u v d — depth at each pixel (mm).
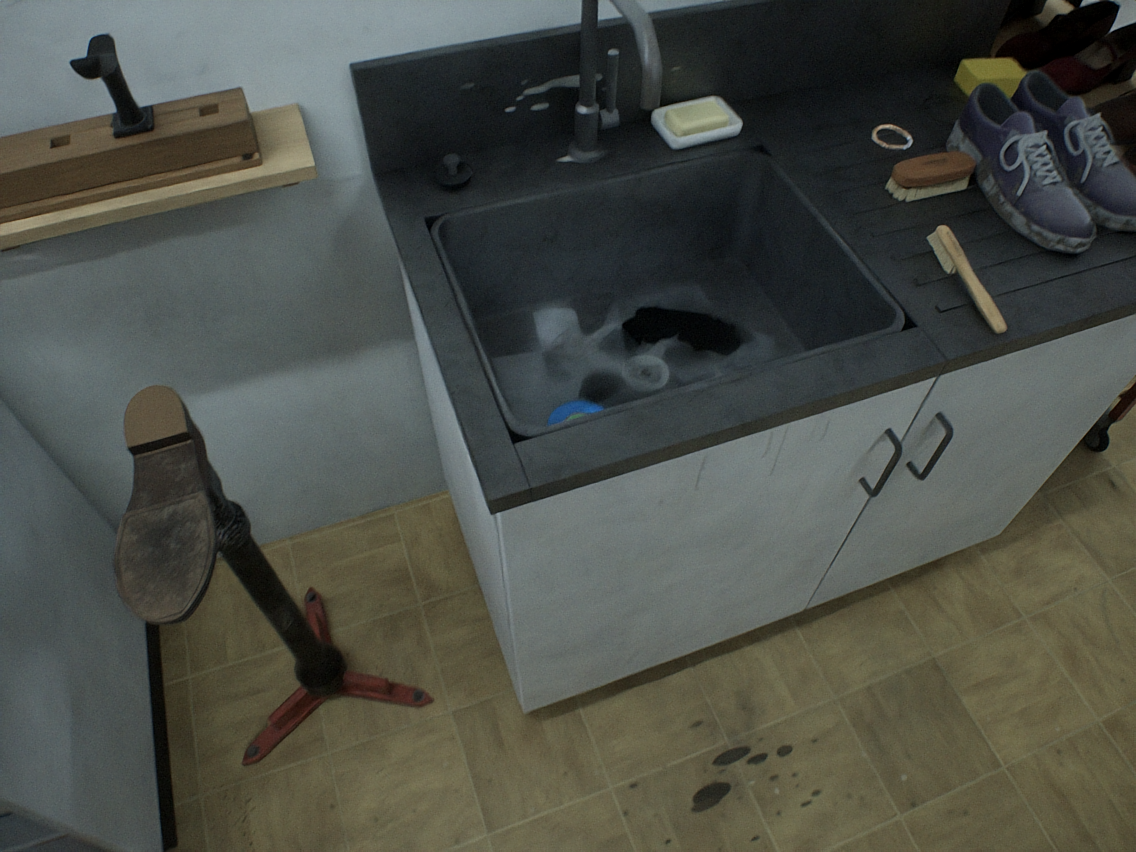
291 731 1517
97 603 1345
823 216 1103
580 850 1406
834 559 1412
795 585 1439
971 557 1769
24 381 1213
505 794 1461
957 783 1479
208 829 1411
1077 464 1926
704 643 1508
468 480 1130
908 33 1281
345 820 1428
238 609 1670
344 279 1292
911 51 1313
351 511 1788
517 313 1266
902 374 928
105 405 1308
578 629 1226
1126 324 1100
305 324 1334
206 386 1358
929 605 1699
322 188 1152
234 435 1473
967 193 1138
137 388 1306
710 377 1193
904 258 1049
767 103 1268
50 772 1029
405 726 1533
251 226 1157
